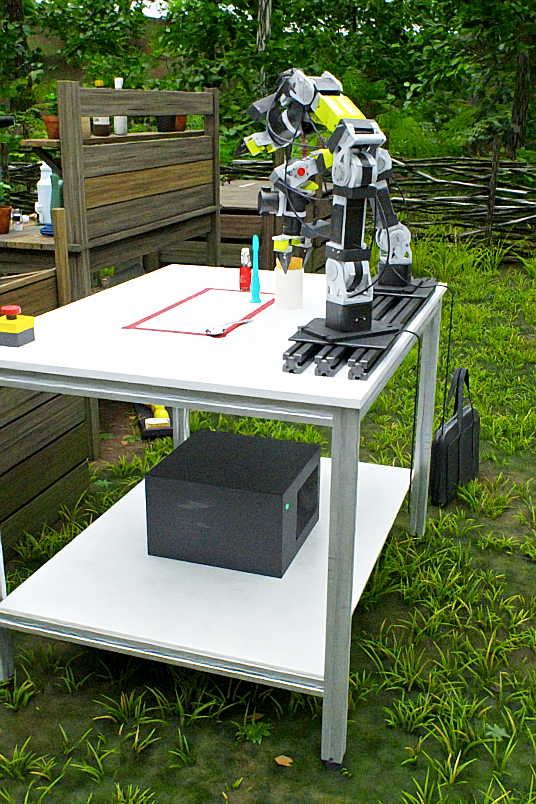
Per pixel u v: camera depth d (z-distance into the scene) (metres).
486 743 1.948
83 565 2.219
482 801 1.786
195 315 2.191
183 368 1.752
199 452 2.341
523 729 1.993
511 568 2.687
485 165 7.443
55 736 1.960
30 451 2.750
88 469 3.129
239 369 1.748
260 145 1.868
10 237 3.330
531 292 6.682
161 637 1.923
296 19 17.172
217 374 1.715
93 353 1.851
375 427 3.854
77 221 3.164
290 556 2.221
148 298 2.377
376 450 3.576
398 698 2.094
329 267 1.811
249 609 2.032
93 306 2.278
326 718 1.833
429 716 2.032
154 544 2.255
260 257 4.779
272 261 4.738
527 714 2.028
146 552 2.286
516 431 3.684
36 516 2.825
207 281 2.611
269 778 1.844
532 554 2.732
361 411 1.657
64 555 2.267
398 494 2.639
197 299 2.370
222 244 4.822
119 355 1.838
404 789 1.817
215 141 4.336
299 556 2.273
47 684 2.136
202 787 1.818
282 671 1.832
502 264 7.723
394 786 1.825
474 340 5.298
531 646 2.303
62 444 2.936
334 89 1.777
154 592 2.100
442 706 2.009
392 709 2.055
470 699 2.093
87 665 2.208
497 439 3.732
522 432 3.780
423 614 2.441
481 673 2.190
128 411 4.027
